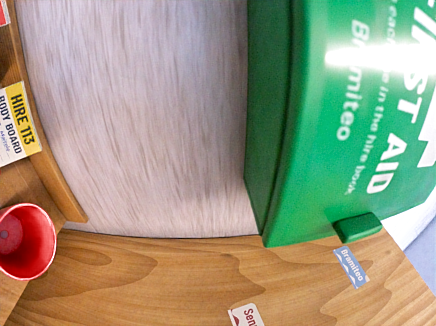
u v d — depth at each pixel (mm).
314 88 68
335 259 245
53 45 117
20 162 167
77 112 174
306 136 82
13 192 150
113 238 308
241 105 187
